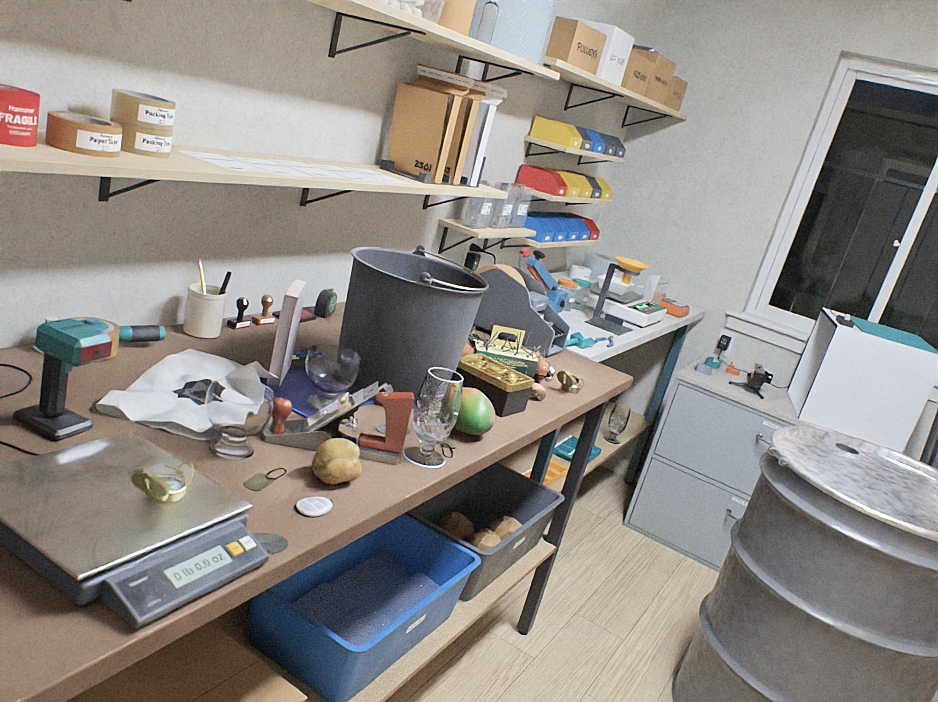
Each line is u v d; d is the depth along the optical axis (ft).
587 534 10.697
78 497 3.218
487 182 8.526
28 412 3.954
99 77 4.636
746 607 7.053
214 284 6.020
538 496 7.850
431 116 6.654
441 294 5.053
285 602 5.216
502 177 9.277
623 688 7.886
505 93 7.196
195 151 5.179
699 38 11.360
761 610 6.903
